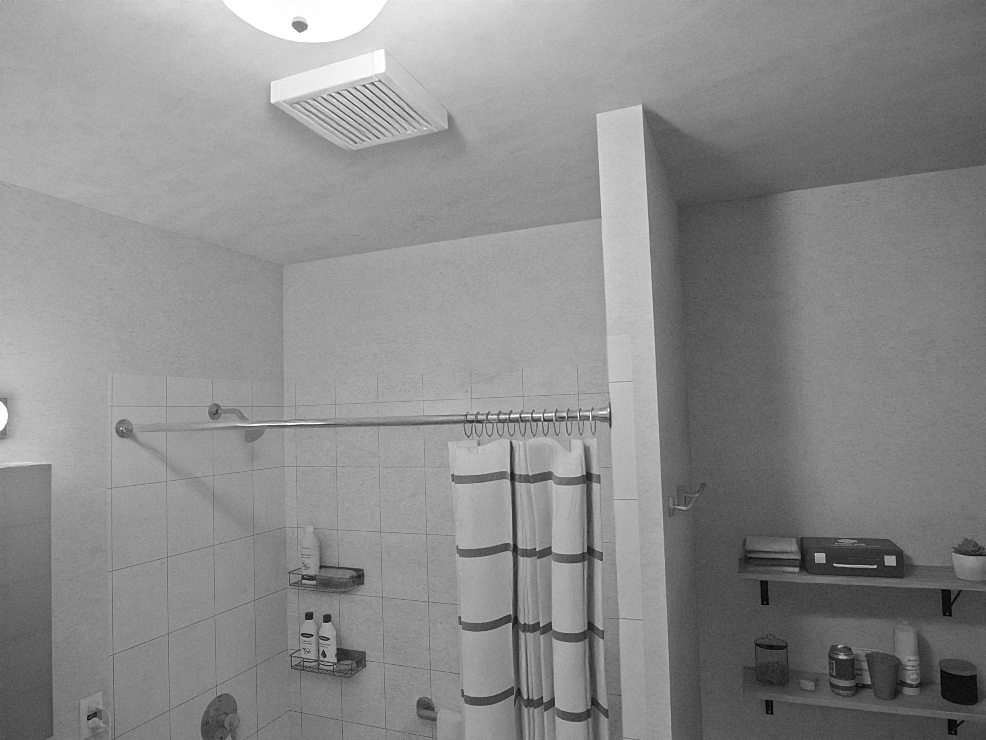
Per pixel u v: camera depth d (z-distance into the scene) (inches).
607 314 53.63
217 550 88.67
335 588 93.55
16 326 65.04
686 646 63.55
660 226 61.14
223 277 92.58
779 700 67.01
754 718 74.56
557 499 51.43
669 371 61.32
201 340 88.16
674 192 75.46
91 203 72.18
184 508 83.85
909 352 70.40
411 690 92.11
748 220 77.65
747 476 76.29
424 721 91.07
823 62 47.13
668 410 58.76
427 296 94.25
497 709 53.44
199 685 84.20
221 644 88.23
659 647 50.66
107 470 73.83
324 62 45.42
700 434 78.61
